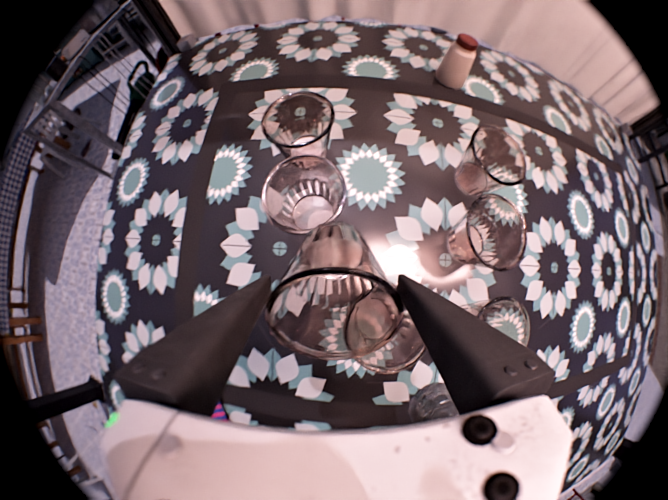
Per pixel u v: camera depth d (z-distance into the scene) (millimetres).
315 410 289
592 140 344
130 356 298
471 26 337
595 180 329
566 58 287
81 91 1426
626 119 329
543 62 354
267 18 372
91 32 313
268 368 298
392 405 288
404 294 144
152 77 984
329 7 361
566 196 324
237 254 318
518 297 304
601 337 285
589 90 333
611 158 338
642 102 210
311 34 377
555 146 338
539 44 302
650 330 270
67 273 1088
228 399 291
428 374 293
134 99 938
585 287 301
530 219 319
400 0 309
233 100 354
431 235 317
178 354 62
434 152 333
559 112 351
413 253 315
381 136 338
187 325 82
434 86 352
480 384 57
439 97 348
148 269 318
